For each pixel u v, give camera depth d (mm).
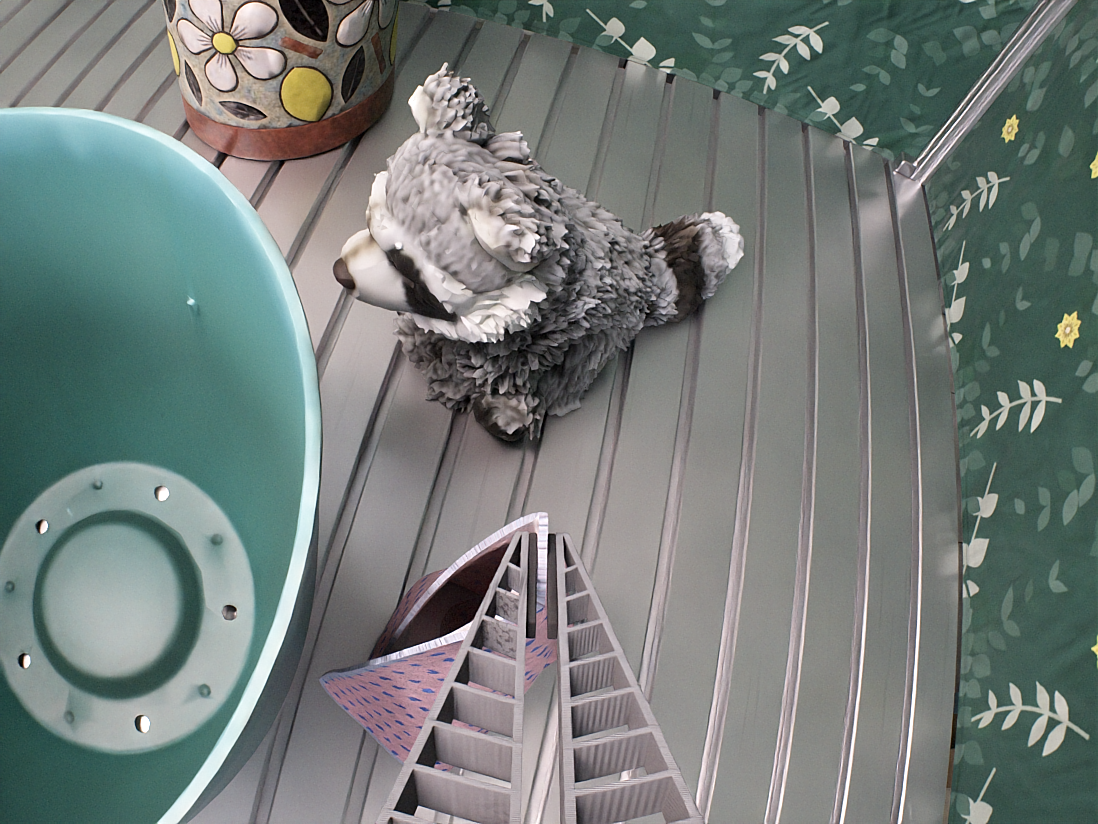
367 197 531
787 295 570
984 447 505
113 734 330
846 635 450
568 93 627
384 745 358
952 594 479
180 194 247
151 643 351
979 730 408
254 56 433
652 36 639
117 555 368
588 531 462
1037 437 443
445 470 461
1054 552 395
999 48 536
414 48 621
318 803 347
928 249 640
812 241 611
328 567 419
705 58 648
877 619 459
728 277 564
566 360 445
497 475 454
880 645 451
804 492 506
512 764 102
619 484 467
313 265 495
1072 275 435
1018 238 509
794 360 541
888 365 561
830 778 404
